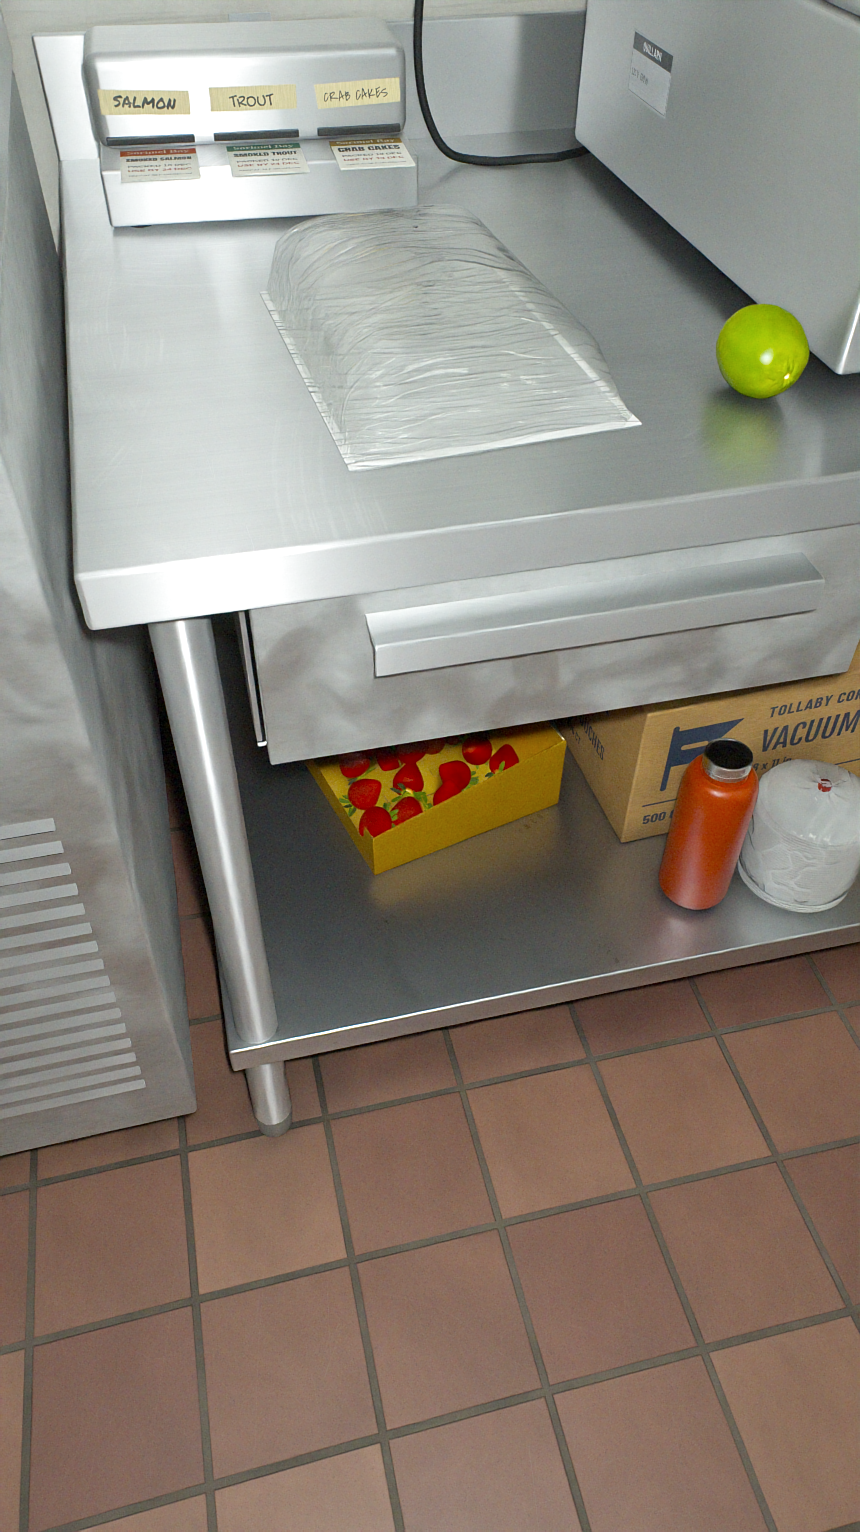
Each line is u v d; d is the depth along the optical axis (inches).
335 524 25.53
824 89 27.80
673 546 27.40
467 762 51.74
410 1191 45.60
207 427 28.66
